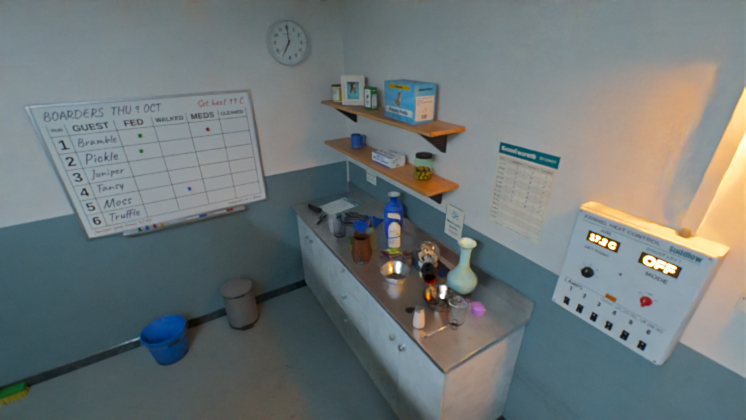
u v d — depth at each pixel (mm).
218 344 2658
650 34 1002
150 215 2324
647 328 1132
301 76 2508
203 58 2147
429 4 1723
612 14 1070
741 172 910
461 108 1710
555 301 1415
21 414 2170
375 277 1954
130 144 2110
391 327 1779
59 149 1942
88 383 2365
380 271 1901
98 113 1972
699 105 949
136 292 2485
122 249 2326
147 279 2490
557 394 1633
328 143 2693
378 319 1902
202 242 2598
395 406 2005
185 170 2331
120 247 2314
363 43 2332
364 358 2273
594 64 1148
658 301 1084
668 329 1079
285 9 2283
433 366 1498
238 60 2253
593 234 1208
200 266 2664
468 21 1545
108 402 2235
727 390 1054
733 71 877
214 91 2249
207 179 2429
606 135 1170
